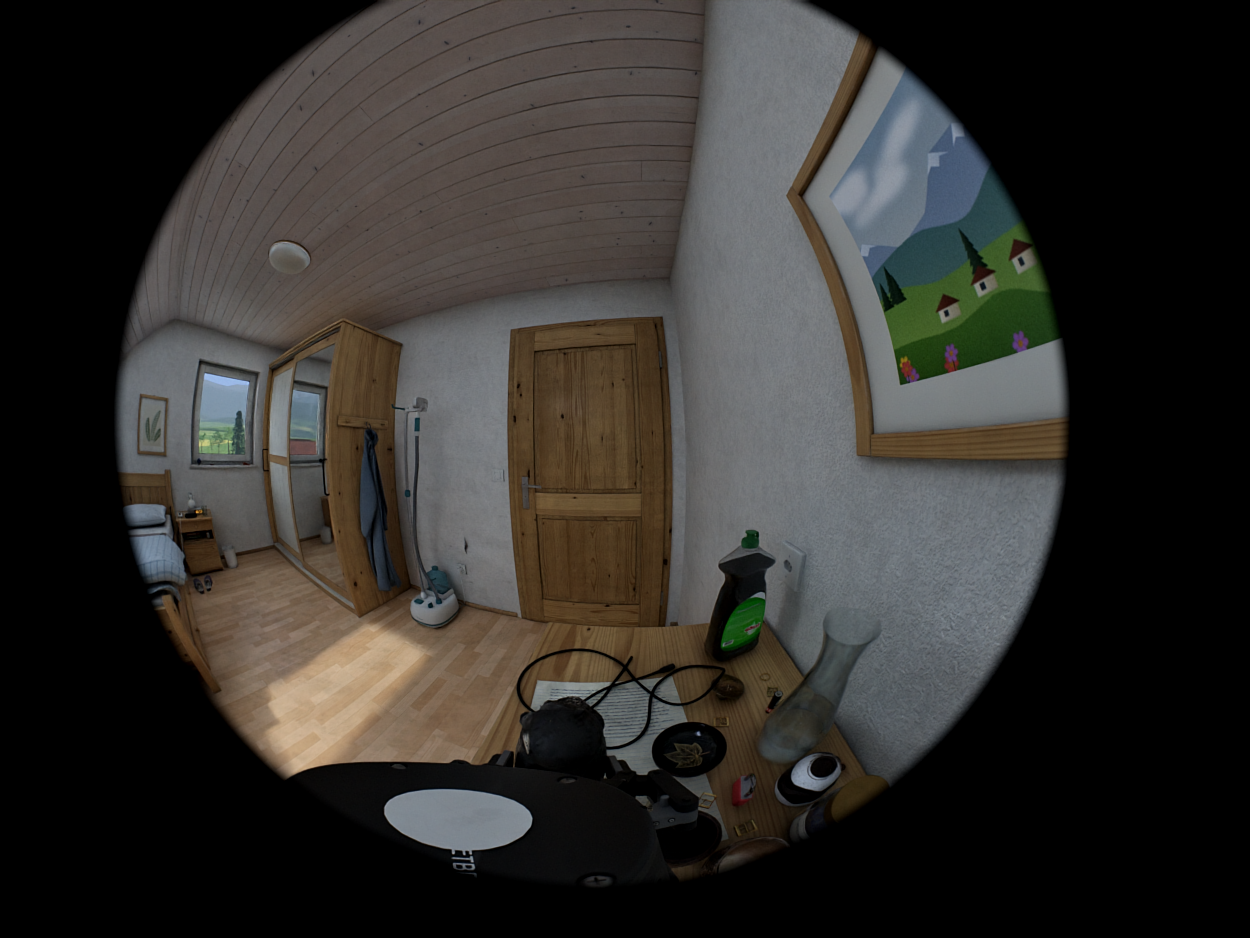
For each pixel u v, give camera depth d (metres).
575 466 1.583
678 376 1.563
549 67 0.296
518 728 0.204
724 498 0.837
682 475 1.517
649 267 1.500
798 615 0.318
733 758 0.114
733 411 0.762
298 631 0.644
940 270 0.072
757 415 0.596
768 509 0.521
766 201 0.360
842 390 0.285
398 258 1.137
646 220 1.082
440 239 1.082
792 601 0.352
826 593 0.264
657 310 1.612
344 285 1.194
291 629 0.616
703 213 0.740
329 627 0.854
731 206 0.520
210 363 0.748
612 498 1.535
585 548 1.535
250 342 1.244
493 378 1.733
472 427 1.729
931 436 0.116
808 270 0.312
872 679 0.092
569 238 1.228
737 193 0.462
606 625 1.468
